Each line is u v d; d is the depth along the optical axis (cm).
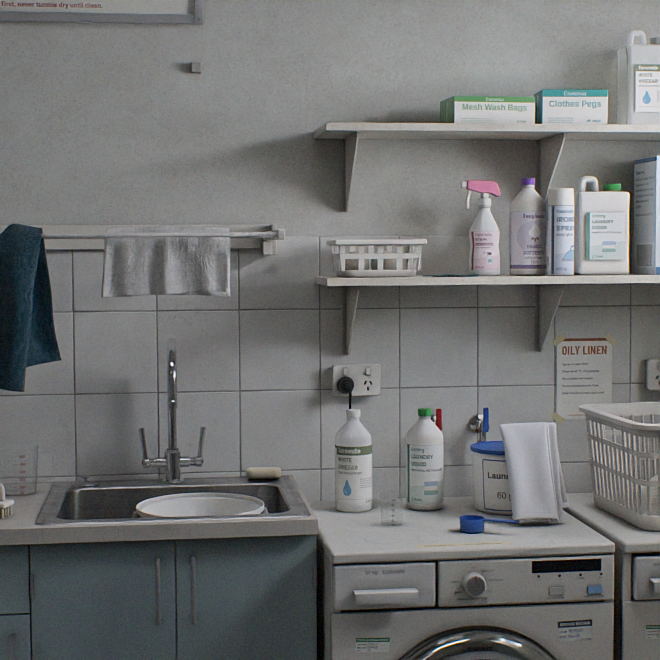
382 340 328.3
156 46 316.6
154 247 285.7
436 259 328.8
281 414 326.1
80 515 308.5
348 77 323.1
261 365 324.7
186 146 319.0
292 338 325.3
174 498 306.9
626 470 289.4
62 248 315.3
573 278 308.9
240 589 274.8
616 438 337.8
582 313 334.6
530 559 269.7
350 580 265.0
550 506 288.6
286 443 326.7
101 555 270.6
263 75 320.4
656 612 274.4
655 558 273.2
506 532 282.4
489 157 329.0
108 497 309.7
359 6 322.4
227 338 323.2
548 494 289.8
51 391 318.4
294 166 322.7
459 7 325.7
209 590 274.0
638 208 327.3
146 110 317.3
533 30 328.4
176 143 318.7
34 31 312.7
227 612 274.8
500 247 330.8
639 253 327.1
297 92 321.7
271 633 276.3
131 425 321.5
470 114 308.6
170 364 296.1
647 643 274.5
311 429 327.3
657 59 317.0
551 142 320.1
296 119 322.1
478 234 315.2
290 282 324.4
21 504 291.0
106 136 316.4
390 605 266.4
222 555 273.9
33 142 314.3
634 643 274.2
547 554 269.9
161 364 321.5
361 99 323.9
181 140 318.8
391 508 309.3
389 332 328.4
